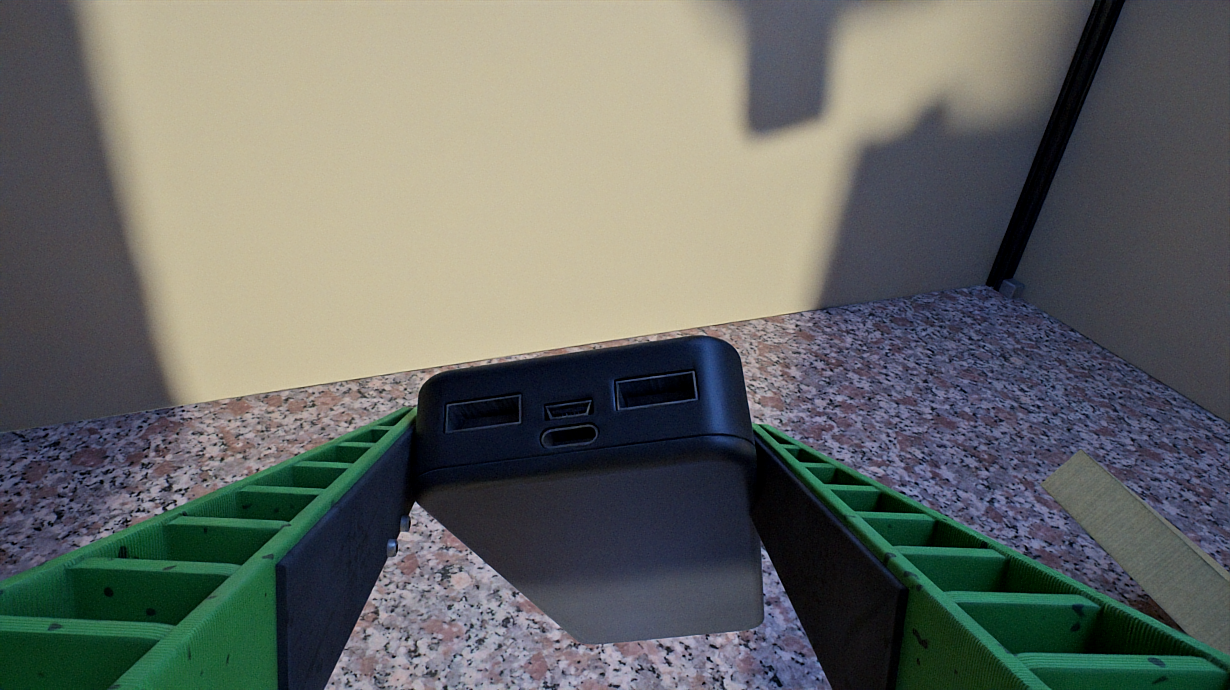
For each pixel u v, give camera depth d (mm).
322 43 529
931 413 717
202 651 59
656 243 731
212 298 589
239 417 619
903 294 914
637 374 124
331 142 565
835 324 843
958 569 85
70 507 523
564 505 129
